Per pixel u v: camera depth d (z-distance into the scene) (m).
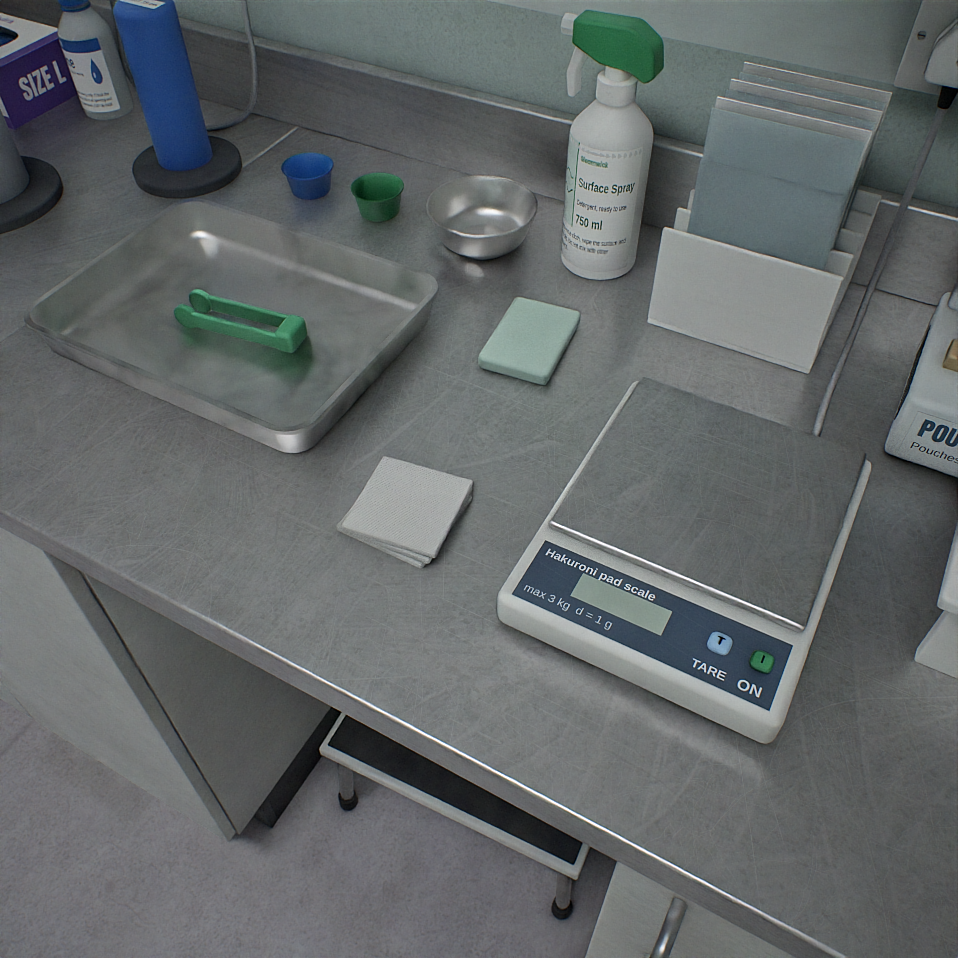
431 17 0.905
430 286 0.796
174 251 0.891
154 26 0.862
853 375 0.765
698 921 0.575
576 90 0.768
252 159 1.020
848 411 0.736
